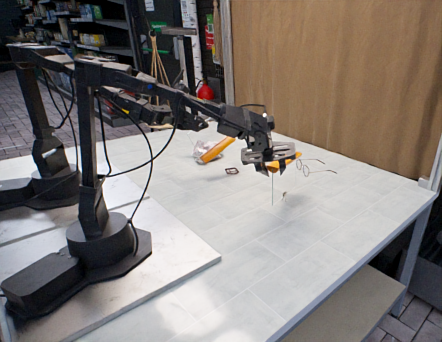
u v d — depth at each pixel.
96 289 0.615
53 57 0.757
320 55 1.361
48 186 0.877
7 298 0.552
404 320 1.466
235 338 0.552
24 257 0.686
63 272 0.581
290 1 1.383
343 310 1.224
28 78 0.786
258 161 0.796
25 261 0.675
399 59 1.124
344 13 1.210
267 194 1.056
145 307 0.602
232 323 0.580
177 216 0.902
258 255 0.764
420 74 1.093
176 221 0.851
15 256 0.687
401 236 1.692
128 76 0.531
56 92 5.863
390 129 1.235
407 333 1.401
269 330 0.571
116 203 0.920
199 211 0.934
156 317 0.582
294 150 0.802
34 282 0.554
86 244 0.628
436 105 1.096
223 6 1.626
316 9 1.302
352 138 1.381
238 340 0.549
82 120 0.560
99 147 1.377
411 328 1.431
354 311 1.222
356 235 0.864
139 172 1.161
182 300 0.623
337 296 1.289
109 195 0.961
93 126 0.591
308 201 1.027
